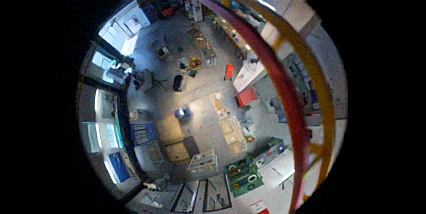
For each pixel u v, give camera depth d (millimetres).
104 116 2370
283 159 2311
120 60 3943
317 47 1905
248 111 3972
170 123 3795
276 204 717
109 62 3114
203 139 3776
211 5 348
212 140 3763
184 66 3855
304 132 173
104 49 2234
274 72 243
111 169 1409
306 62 178
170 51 4582
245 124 3020
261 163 2582
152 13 4699
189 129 3866
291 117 221
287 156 2300
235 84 3887
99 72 2166
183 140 3700
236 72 4342
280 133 3701
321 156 118
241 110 3987
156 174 3334
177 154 3458
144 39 5265
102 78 2485
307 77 3736
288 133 3668
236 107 4017
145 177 3112
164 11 4771
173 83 3917
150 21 5641
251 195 1507
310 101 3965
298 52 194
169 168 3461
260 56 276
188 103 4085
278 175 1727
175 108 4051
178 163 3536
